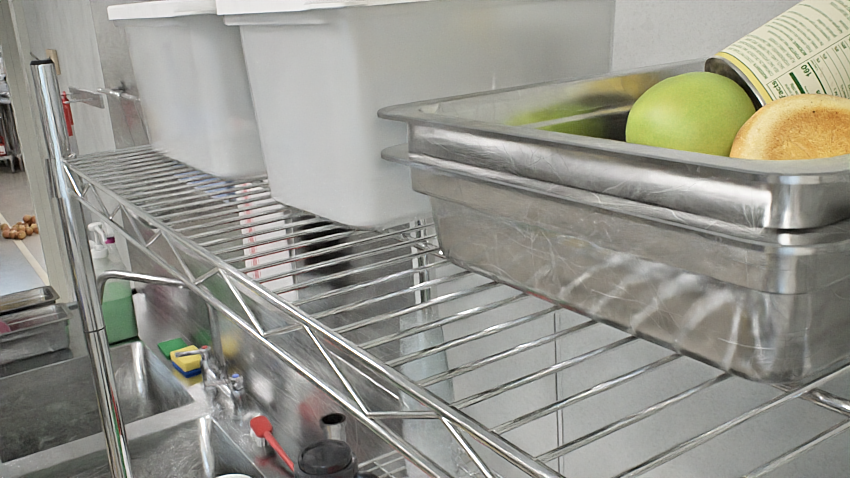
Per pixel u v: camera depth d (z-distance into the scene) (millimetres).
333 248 518
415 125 438
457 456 1222
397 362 353
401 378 336
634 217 301
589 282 357
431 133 426
